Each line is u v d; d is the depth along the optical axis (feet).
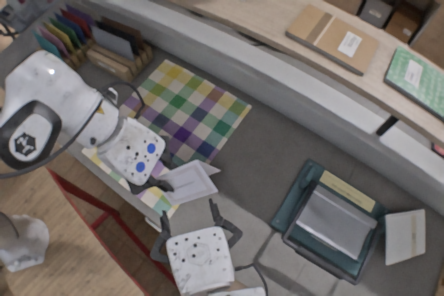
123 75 3.174
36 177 2.946
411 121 1.757
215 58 2.990
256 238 2.569
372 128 2.625
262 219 2.643
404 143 2.560
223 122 3.063
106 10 3.444
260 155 2.911
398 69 1.886
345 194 2.688
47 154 1.201
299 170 2.844
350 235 2.401
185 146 2.929
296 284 2.388
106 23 3.170
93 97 1.318
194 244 1.453
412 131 3.044
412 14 6.607
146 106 3.139
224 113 3.108
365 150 2.674
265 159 2.893
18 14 3.968
